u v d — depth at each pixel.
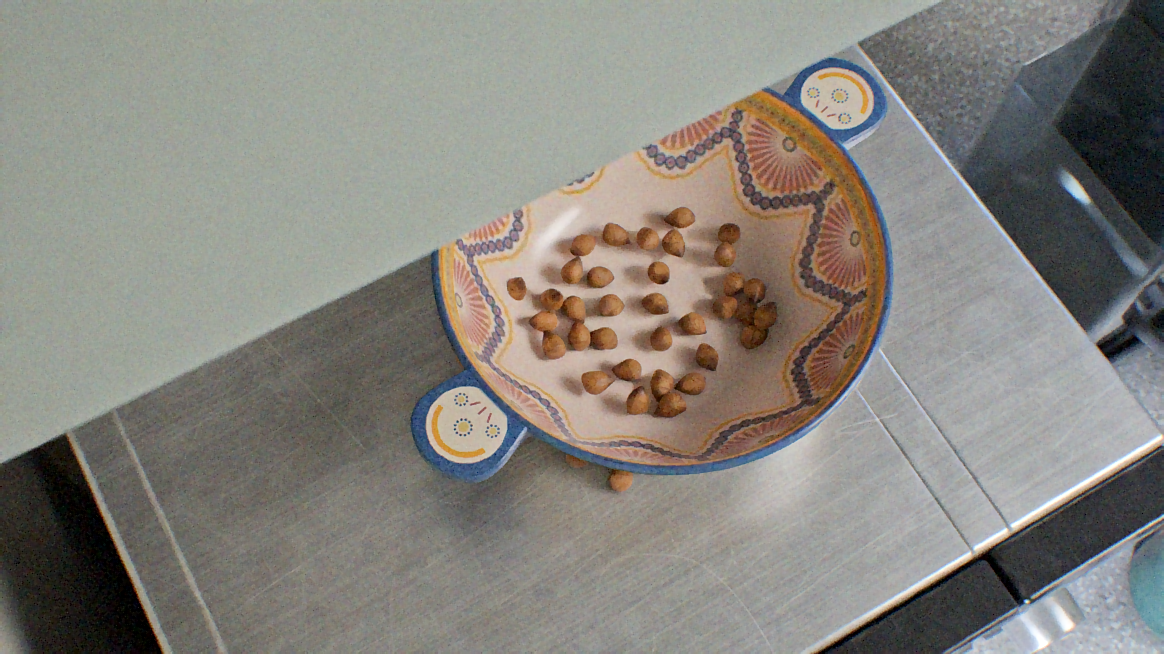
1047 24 1.083
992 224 0.691
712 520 0.627
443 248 0.603
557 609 0.609
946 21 1.084
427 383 0.654
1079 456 0.641
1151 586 0.857
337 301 0.671
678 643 0.603
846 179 0.624
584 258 0.671
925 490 0.633
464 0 0.252
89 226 0.251
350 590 0.612
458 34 0.261
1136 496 0.635
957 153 1.034
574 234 0.675
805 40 0.342
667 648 0.603
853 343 0.600
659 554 0.620
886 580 0.616
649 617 0.608
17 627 0.693
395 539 0.622
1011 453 0.641
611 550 0.621
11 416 0.295
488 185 0.319
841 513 0.628
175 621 0.606
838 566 0.618
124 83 0.223
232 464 0.636
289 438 0.642
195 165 0.252
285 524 0.625
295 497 0.630
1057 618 0.717
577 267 0.652
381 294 0.673
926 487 0.634
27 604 0.735
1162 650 0.881
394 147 0.283
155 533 0.622
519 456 0.639
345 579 0.614
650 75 0.315
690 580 0.615
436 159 0.296
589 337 0.644
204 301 0.296
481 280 0.636
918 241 0.687
